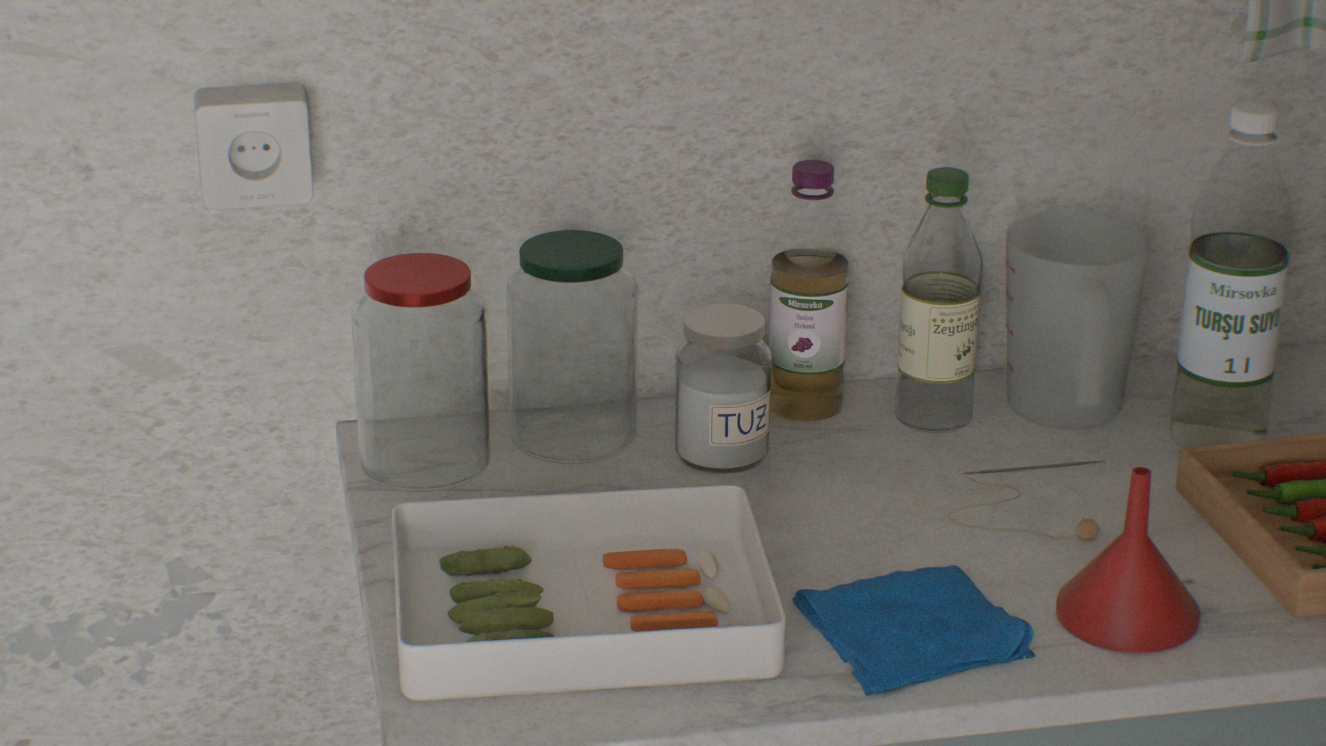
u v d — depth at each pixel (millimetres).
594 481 1890
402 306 1812
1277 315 1884
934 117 1969
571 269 1851
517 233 1943
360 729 2115
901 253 2017
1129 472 1907
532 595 1689
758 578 1720
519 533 1784
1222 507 1804
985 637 1667
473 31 1864
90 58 1816
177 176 1868
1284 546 1788
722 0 1892
